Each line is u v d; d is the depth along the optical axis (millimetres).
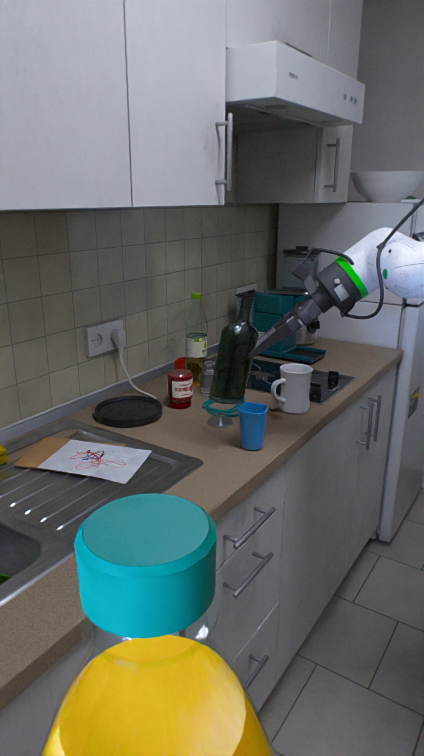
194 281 1870
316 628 1943
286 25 1460
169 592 107
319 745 1529
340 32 1748
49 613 770
